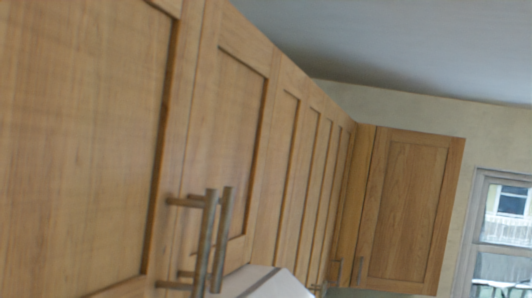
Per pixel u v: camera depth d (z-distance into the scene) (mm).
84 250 497
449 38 1619
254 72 904
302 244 1635
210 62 689
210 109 740
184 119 641
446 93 2718
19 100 383
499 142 2934
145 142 575
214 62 702
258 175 1008
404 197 2629
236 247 950
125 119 528
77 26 432
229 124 827
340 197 2456
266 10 1573
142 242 609
